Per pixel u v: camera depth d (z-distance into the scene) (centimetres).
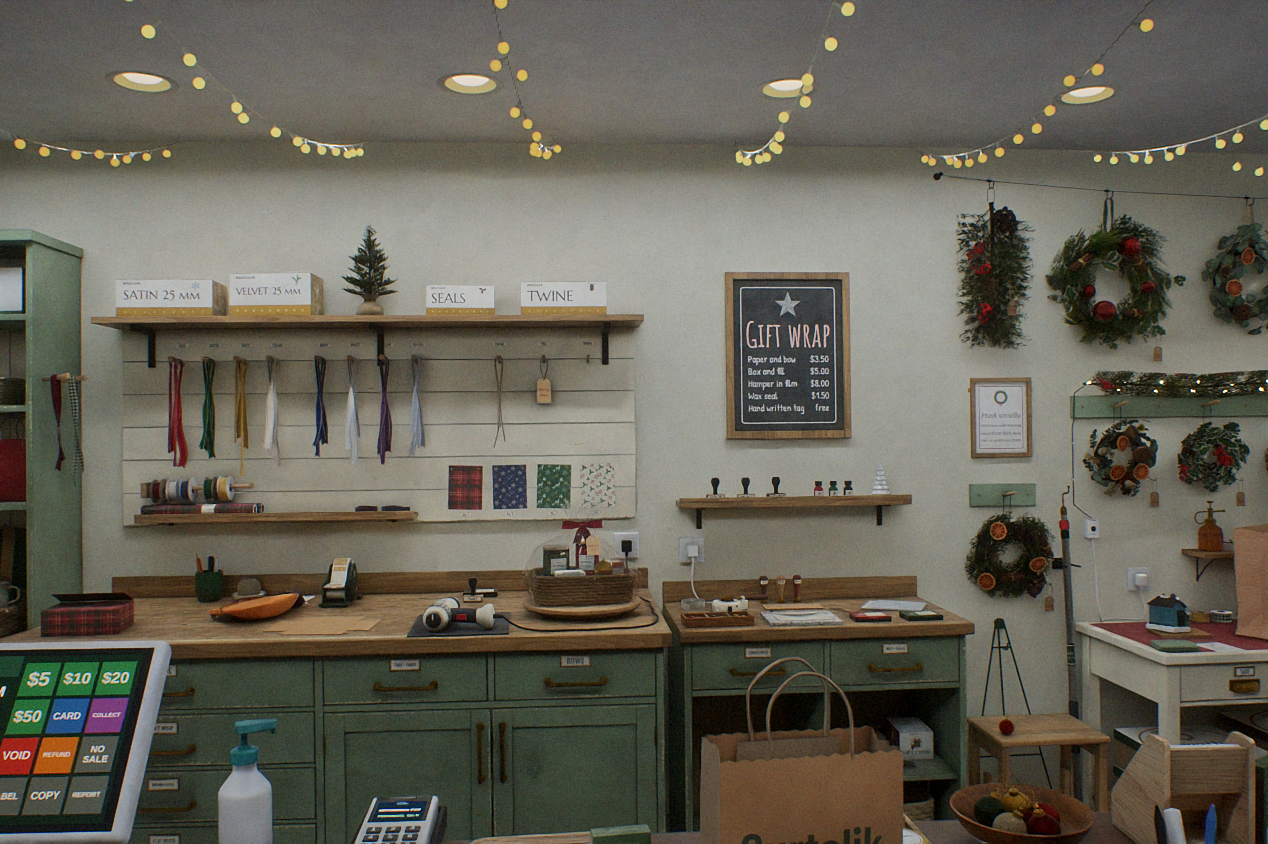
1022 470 346.1
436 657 260.5
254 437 325.5
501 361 331.6
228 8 224.4
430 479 329.5
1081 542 347.4
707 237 339.1
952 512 344.2
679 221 338.5
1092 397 346.4
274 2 221.8
